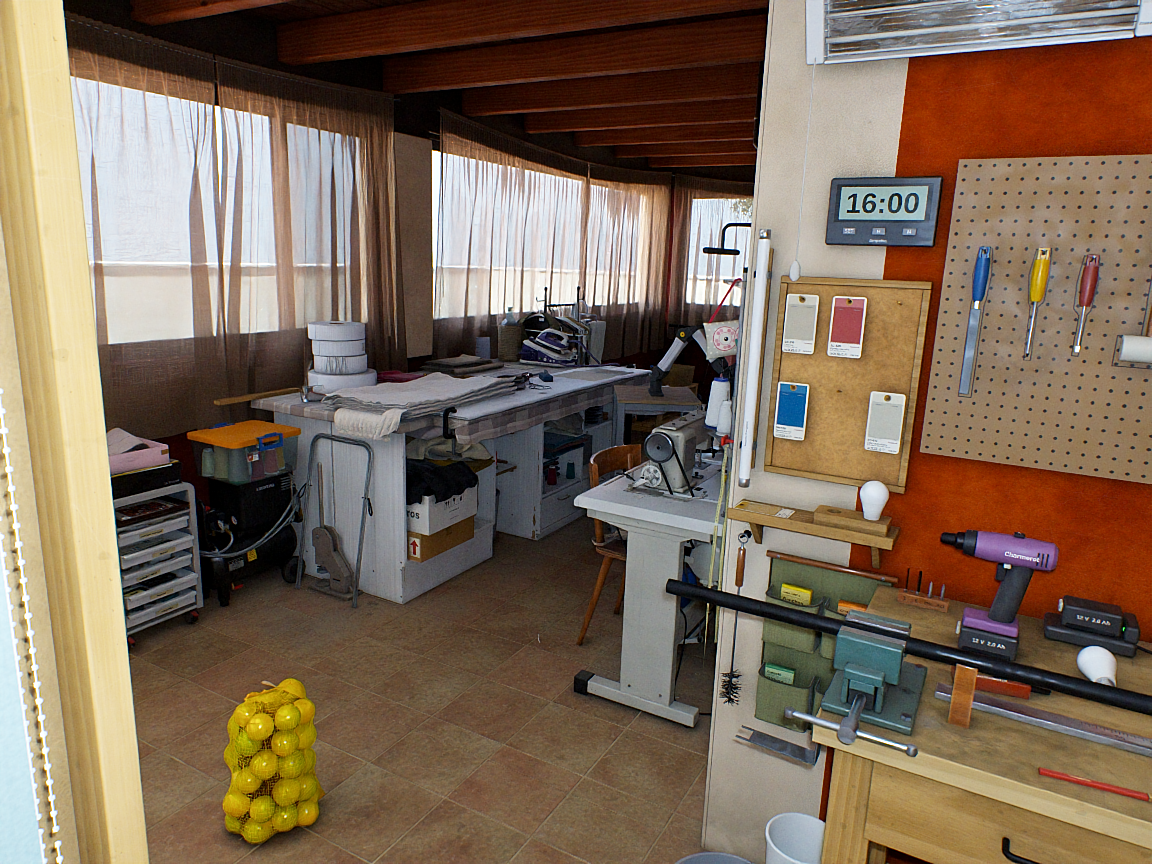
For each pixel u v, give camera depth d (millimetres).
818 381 1769
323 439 3647
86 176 3028
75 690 591
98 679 581
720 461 3264
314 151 3948
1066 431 1538
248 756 2084
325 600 3594
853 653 1248
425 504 3479
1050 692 1325
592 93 4519
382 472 3496
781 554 1881
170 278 3373
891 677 1225
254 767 2042
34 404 547
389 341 4660
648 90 4351
